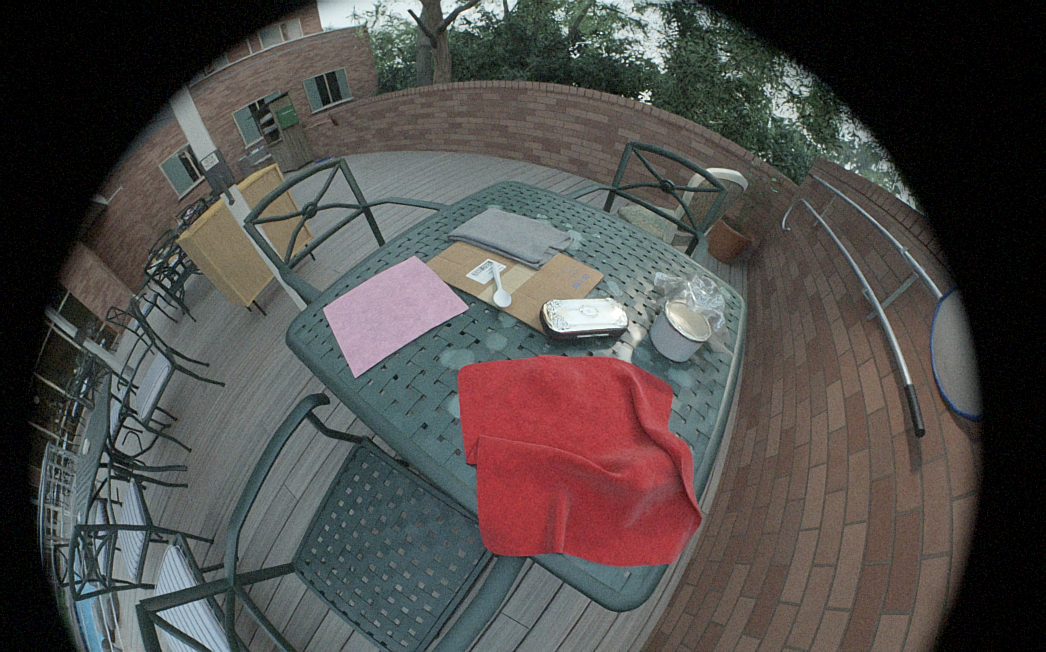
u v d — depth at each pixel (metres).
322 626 0.890
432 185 1.975
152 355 1.452
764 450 0.864
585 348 0.457
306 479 1.094
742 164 1.011
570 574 0.345
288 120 1.784
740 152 0.924
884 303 0.256
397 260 0.534
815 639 0.264
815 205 0.612
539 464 0.374
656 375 0.443
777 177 0.813
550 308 0.430
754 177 0.967
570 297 0.486
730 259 1.638
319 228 1.803
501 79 3.352
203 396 1.242
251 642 0.810
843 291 0.486
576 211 0.620
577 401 0.415
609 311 0.437
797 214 0.854
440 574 0.614
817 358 0.653
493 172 2.078
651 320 0.485
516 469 0.379
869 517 0.269
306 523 1.032
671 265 0.561
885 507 0.225
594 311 0.433
